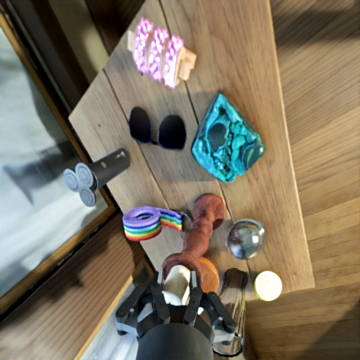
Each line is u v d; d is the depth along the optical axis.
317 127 0.792
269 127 0.365
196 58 0.348
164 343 0.167
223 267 0.563
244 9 0.306
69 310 0.465
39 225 0.487
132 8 0.787
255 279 0.550
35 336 0.402
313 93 0.749
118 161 0.442
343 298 1.139
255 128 0.372
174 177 0.469
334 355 1.388
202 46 0.339
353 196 0.873
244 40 0.321
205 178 0.448
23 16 0.503
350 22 0.650
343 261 1.029
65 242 0.533
